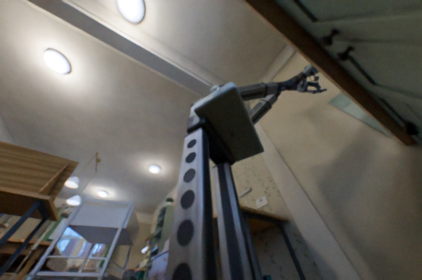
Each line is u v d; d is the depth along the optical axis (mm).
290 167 1275
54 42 1855
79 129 2831
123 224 963
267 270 1117
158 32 1779
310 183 1079
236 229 611
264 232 1260
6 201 906
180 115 2600
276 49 1897
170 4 1608
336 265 797
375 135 860
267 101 1009
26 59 1991
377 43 273
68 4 1441
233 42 1846
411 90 358
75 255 4158
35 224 4147
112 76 2141
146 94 2331
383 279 654
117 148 3194
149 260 3232
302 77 837
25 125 2770
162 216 3659
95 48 1898
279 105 1705
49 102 2436
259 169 1600
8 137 2957
